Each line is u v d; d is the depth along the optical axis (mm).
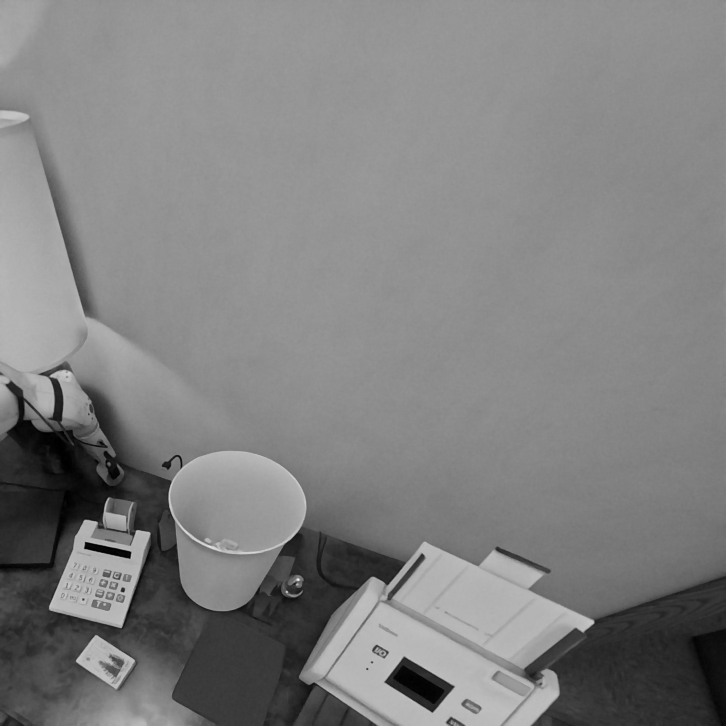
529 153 409
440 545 901
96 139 580
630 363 502
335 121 455
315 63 428
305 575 844
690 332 457
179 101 504
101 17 476
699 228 397
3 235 525
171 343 804
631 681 1400
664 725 1310
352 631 603
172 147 545
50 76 545
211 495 741
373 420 731
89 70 521
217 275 654
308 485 946
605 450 593
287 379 747
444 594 558
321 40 413
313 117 460
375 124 442
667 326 461
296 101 456
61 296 647
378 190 484
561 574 810
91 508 977
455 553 900
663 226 406
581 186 410
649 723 1315
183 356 816
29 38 523
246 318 689
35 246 567
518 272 484
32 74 553
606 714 1334
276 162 507
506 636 530
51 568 868
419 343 595
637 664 1436
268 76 451
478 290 515
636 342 484
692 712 1333
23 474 1059
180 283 695
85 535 852
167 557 880
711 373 475
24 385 569
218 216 585
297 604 802
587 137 385
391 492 846
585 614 864
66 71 533
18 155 498
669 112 355
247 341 723
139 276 720
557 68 364
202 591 717
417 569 569
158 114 524
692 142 362
